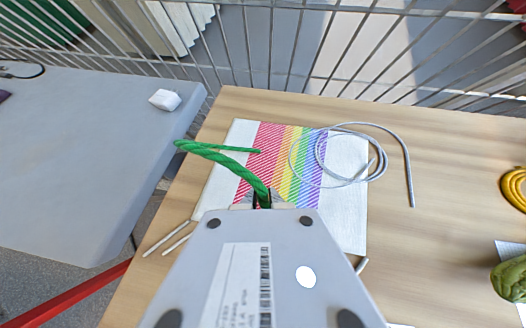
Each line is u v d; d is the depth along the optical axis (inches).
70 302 11.91
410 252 6.95
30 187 8.73
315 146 8.97
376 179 8.30
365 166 8.51
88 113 10.76
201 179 8.61
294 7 7.61
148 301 6.54
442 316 6.08
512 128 9.27
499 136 9.09
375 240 7.18
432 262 6.78
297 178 8.40
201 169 8.84
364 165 8.53
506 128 9.28
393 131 9.44
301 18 8.06
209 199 8.06
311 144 9.15
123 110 10.77
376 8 7.18
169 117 10.40
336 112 10.14
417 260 6.82
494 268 6.13
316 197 7.97
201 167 8.89
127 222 8.42
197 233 2.14
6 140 10.06
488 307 6.14
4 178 9.00
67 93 11.60
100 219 7.93
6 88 12.02
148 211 35.61
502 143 8.91
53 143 9.86
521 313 6.03
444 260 6.79
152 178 9.35
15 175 9.05
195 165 8.95
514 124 9.38
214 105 10.69
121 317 6.36
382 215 7.59
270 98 10.79
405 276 6.61
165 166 10.21
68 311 28.87
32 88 11.93
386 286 6.50
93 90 11.64
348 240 7.12
